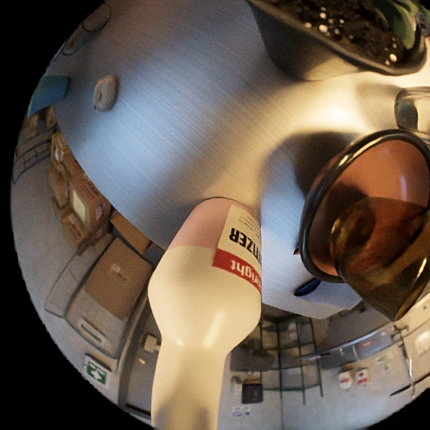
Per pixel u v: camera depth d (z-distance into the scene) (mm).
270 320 2221
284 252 188
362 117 113
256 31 79
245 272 88
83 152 117
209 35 79
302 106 113
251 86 105
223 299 66
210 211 125
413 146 69
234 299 70
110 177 139
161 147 127
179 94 105
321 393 716
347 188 118
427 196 88
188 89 104
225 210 130
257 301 83
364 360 835
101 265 882
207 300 63
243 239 111
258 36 82
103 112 99
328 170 79
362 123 116
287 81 103
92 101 87
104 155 124
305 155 133
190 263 76
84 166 127
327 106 111
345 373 781
